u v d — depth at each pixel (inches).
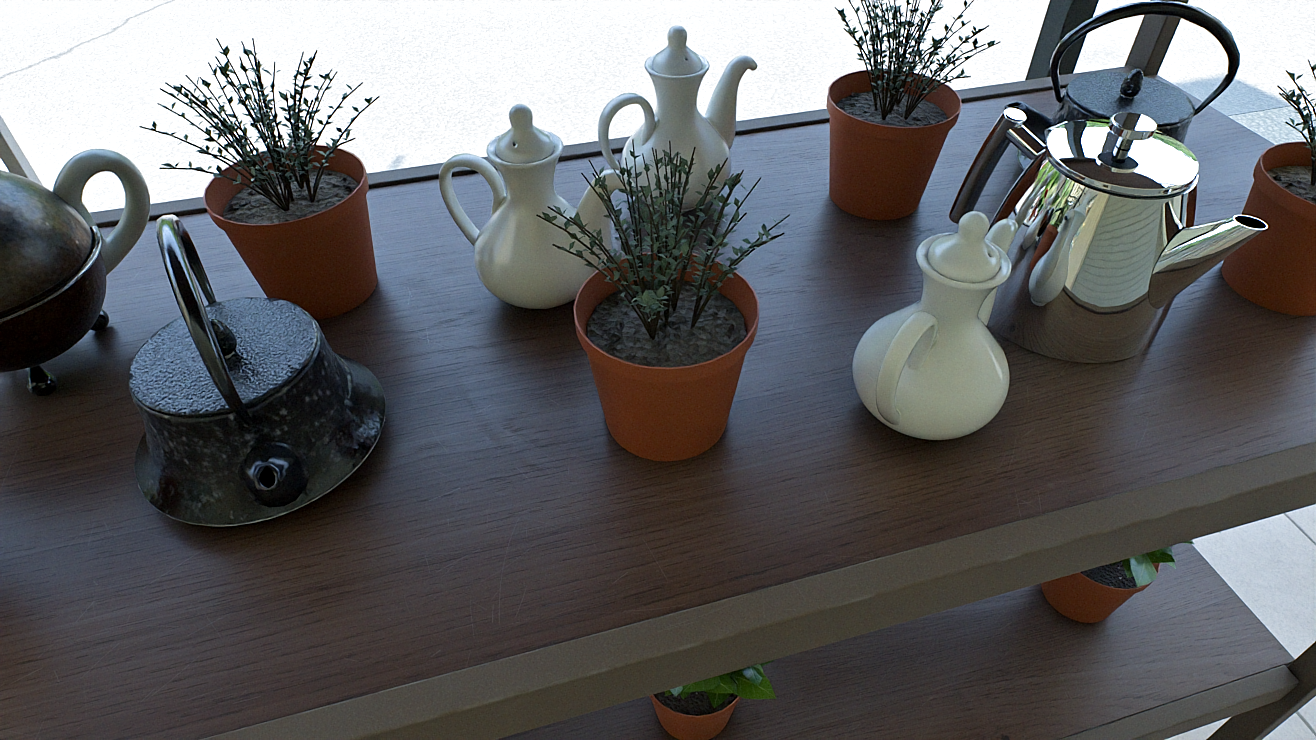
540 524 19.06
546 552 18.50
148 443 18.85
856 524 19.06
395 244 27.19
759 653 17.81
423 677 16.38
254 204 23.23
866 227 27.91
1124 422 21.38
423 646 16.86
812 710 34.15
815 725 33.70
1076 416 21.54
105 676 16.40
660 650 16.63
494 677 16.22
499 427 21.26
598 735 33.40
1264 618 63.96
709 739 33.29
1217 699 34.32
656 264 16.90
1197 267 20.56
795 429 21.21
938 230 27.78
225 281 25.74
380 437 21.01
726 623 17.06
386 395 22.11
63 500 19.56
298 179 23.66
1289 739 57.23
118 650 16.80
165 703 16.00
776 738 33.32
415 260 26.55
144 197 23.49
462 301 25.02
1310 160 24.85
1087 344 22.55
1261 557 67.98
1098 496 19.64
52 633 17.07
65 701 16.03
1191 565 39.21
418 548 18.58
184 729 15.64
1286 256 23.47
